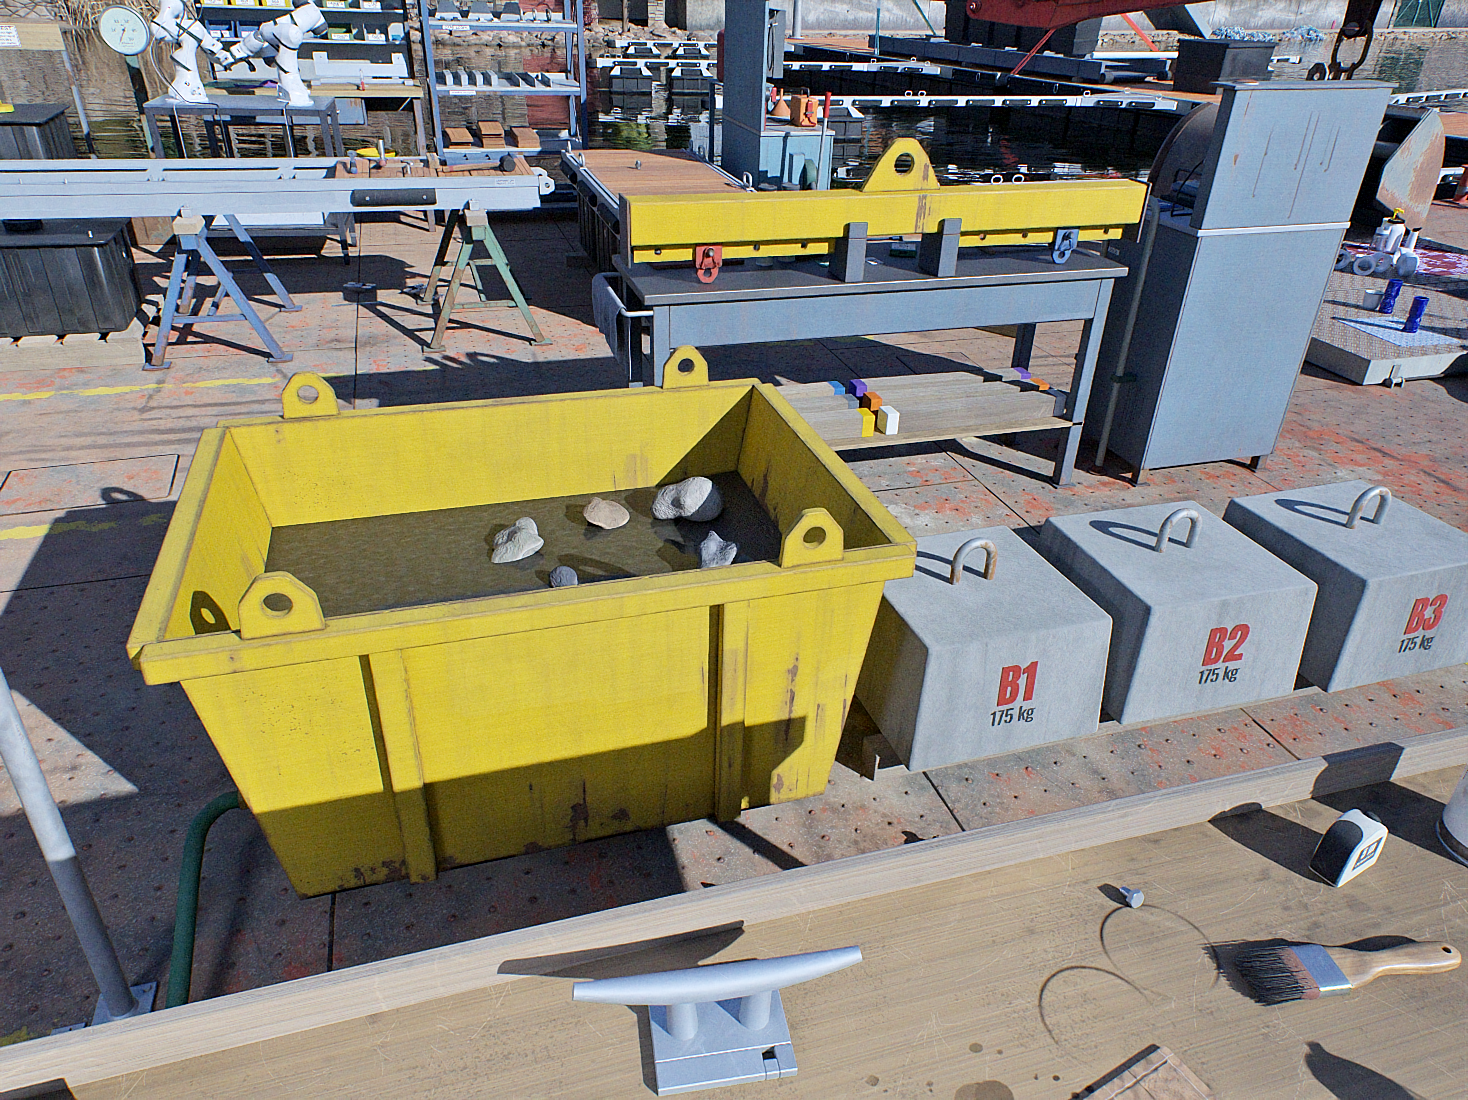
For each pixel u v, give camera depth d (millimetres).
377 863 1912
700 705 1958
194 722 2480
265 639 1587
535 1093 864
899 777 2381
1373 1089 893
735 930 1014
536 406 2468
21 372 4426
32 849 2125
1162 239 3482
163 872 2080
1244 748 2510
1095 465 3853
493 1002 937
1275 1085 892
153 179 4741
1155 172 7081
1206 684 2466
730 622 1844
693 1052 889
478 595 2187
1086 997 961
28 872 2073
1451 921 1054
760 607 1886
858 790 2339
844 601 1938
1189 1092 879
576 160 5945
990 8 6830
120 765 2345
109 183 4241
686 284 3036
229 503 2133
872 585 1939
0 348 4376
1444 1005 968
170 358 4633
